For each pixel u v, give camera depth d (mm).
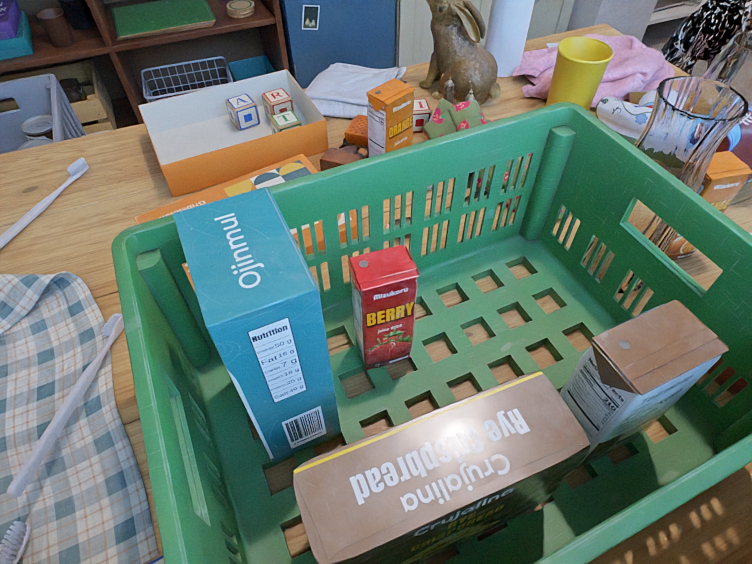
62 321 498
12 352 475
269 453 382
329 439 420
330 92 748
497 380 458
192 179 612
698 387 417
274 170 615
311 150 666
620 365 304
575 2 2043
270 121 668
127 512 384
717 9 1605
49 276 508
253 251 280
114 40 1491
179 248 366
